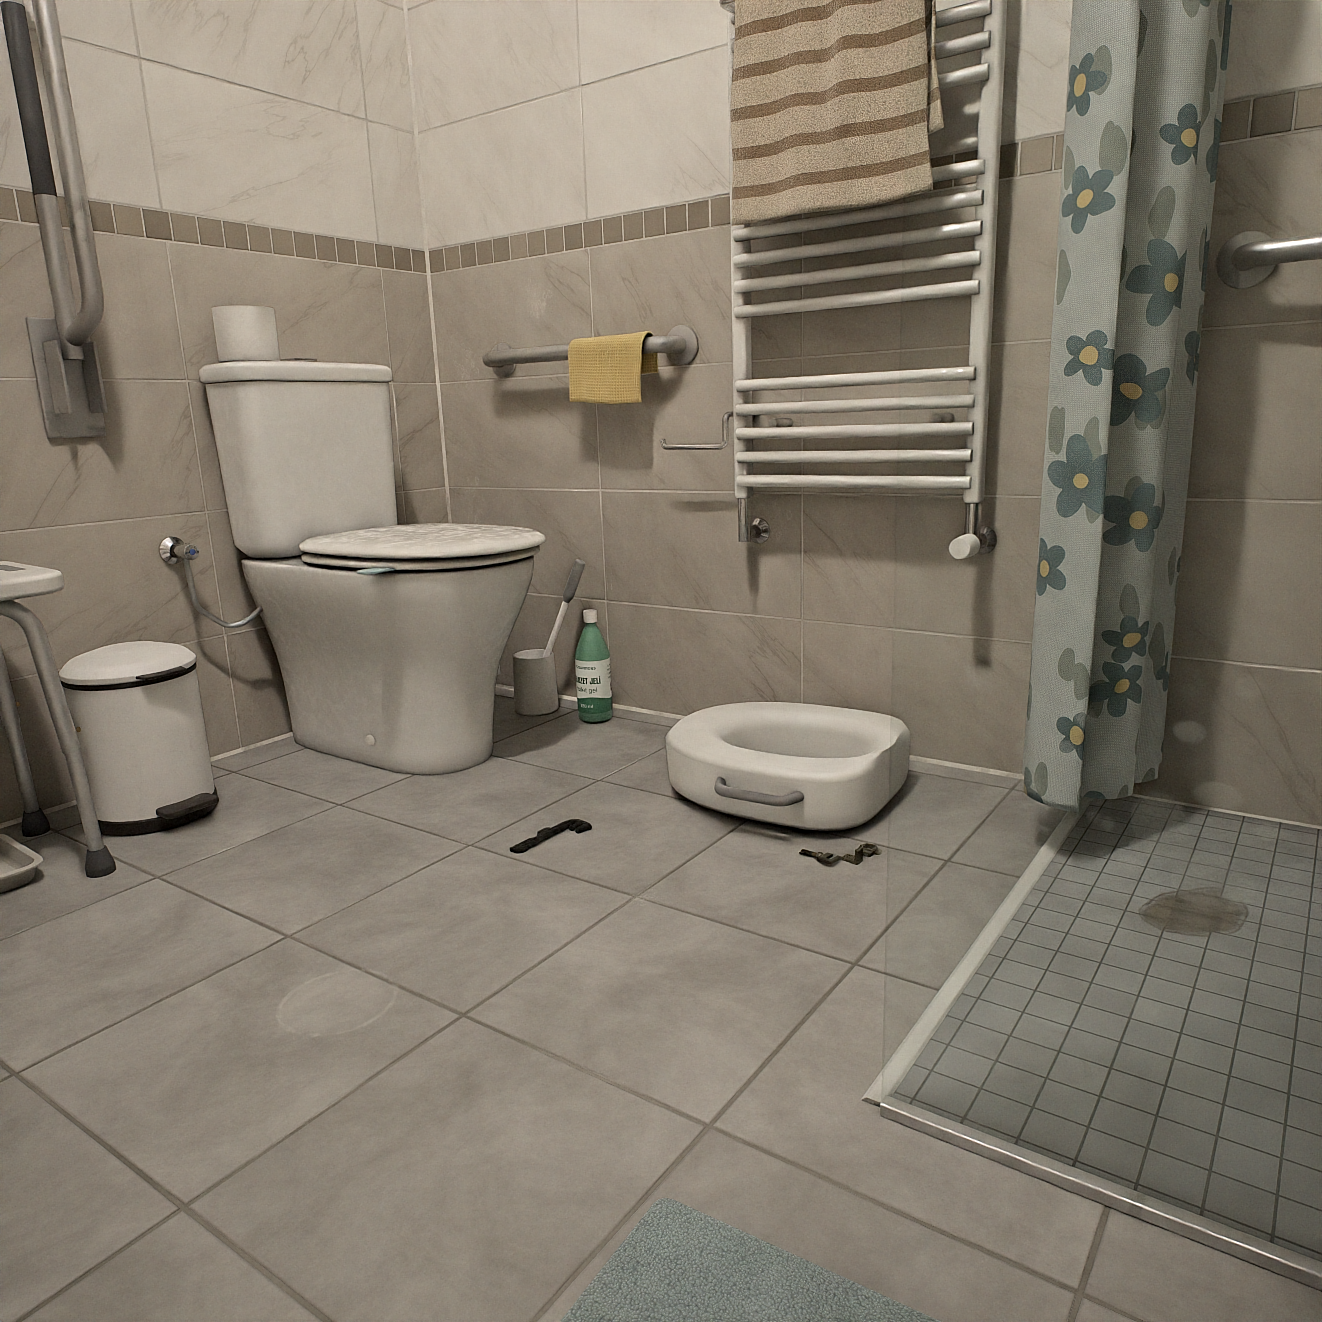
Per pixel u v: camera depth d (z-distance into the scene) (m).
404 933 1.301
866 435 1.705
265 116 1.956
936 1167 0.868
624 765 1.905
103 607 1.807
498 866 1.488
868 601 1.866
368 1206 0.846
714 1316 0.726
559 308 2.134
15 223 1.622
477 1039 1.071
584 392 2.038
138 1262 0.797
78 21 1.664
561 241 2.092
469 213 2.221
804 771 1.524
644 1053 1.038
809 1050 1.033
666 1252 0.783
